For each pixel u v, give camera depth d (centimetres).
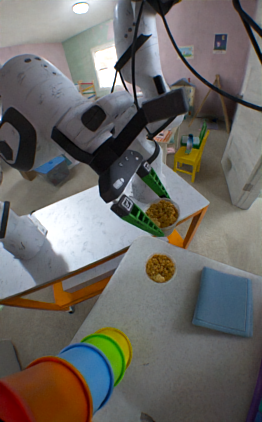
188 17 185.5
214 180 159.7
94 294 74.3
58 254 46.0
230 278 28.5
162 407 14.0
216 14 160.6
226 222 118.9
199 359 19.1
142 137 37.9
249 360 16.7
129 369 19.4
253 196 111.3
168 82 314.1
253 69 85.0
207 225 119.9
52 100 13.9
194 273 31.7
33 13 138.7
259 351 17.3
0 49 207.8
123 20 19.4
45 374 6.8
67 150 16.7
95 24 255.0
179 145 228.9
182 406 13.6
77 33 288.3
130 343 22.6
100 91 420.0
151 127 36.5
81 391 7.2
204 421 11.1
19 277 40.2
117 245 46.7
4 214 34.5
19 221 41.2
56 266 42.9
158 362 19.9
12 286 37.9
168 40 237.7
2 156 17.5
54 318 79.4
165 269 27.8
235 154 133.4
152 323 25.4
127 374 18.8
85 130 14.8
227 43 192.2
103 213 57.2
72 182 188.5
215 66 237.3
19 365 55.3
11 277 40.2
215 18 167.0
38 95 13.0
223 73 239.7
